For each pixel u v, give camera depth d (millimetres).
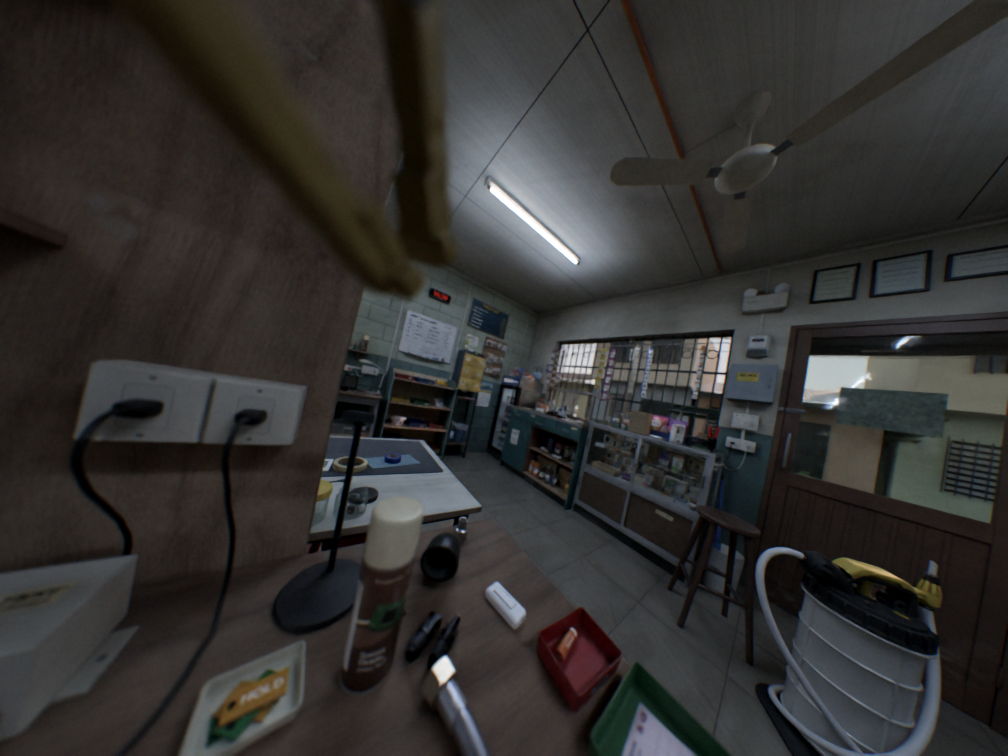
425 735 195
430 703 207
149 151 227
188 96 237
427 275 2847
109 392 207
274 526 329
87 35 196
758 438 1644
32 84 183
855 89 633
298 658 226
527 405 3457
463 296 3178
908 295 1240
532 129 1237
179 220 246
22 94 181
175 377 232
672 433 1735
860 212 1240
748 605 1045
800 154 1060
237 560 306
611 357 2693
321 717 191
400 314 2698
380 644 218
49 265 200
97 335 221
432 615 294
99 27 199
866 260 1381
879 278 1326
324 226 71
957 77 730
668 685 857
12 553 202
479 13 853
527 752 198
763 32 751
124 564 210
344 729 188
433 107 85
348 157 334
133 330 235
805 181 1166
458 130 1319
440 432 3016
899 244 1290
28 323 197
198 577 278
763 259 1754
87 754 145
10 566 201
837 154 1022
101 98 205
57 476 214
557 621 311
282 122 51
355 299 364
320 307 337
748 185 949
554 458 2543
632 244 1951
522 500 2271
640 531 1759
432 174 97
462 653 269
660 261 2077
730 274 1960
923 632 624
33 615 158
